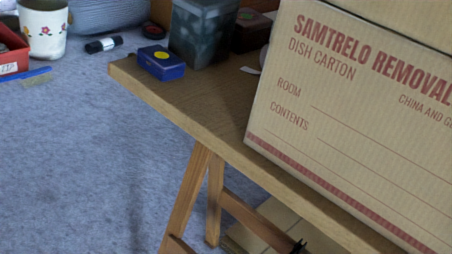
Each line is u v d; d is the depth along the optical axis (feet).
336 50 1.797
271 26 3.537
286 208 5.348
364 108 1.806
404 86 1.670
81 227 4.799
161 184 5.560
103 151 5.853
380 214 1.933
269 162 2.232
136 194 5.341
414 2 1.534
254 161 2.215
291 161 2.152
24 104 6.339
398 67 1.660
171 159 5.985
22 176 5.228
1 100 6.311
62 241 4.611
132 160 5.819
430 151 1.695
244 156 2.233
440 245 1.800
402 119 1.721
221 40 2.904
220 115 2.493
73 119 6.278
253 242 4.820
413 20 1.564
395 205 1.871
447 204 1.724
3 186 5.050
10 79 6.410
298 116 2.033
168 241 3.695
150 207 5.216
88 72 7.364
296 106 2.020
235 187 5.780
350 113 1.854
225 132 2.369
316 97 1.934
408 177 1.790
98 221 4.907
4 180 5.125
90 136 6.050
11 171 5.258
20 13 6.949
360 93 1.793
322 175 2.060
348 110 1.855
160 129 6.482
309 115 1.991
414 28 1.574
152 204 5.260
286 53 1.956
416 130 1.702
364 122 1.828
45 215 4.836
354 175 1.949
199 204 5.407
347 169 1.961
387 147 1.803
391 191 1.861
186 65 2.884
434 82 1.596
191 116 2.429
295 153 2.119
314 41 1.847
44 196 5.048
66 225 4.783
